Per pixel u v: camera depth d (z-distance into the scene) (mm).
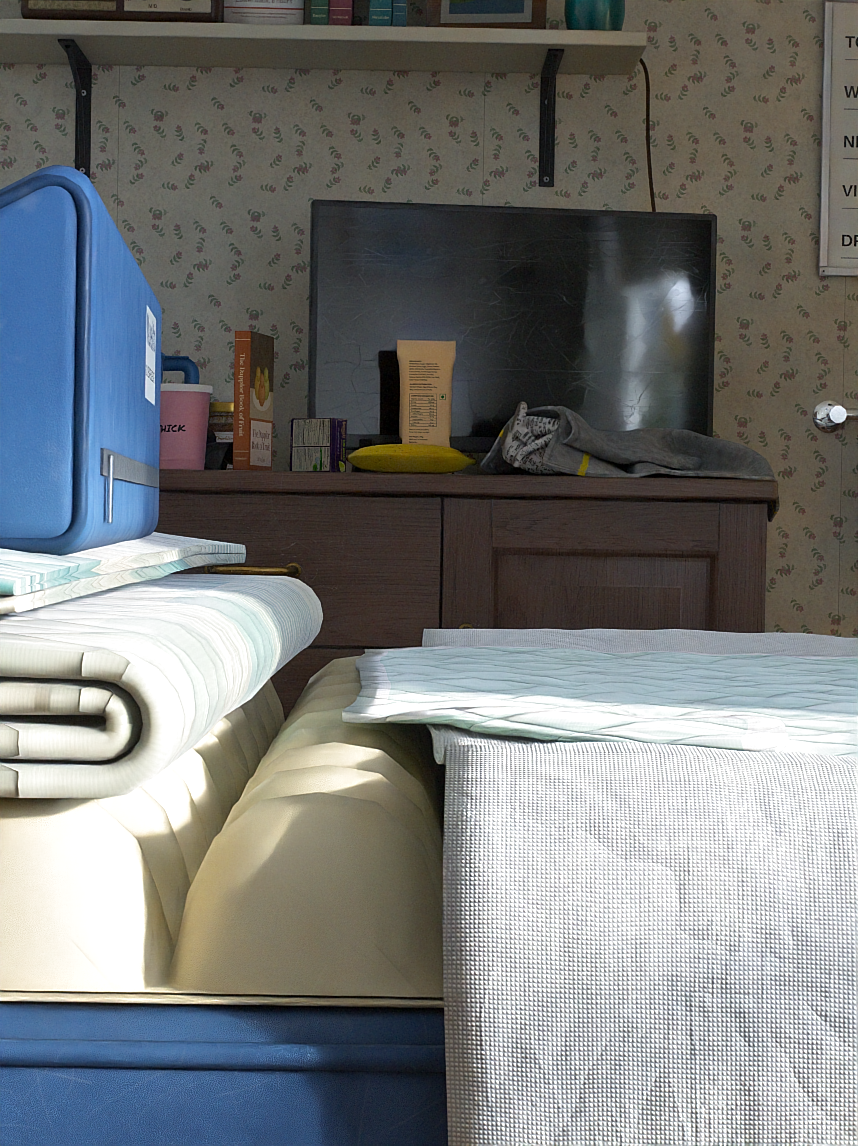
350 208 3290
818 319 3501
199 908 750
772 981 692
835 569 3508
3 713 742
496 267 3321
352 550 3042
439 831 940
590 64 3411
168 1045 710
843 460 3505
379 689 1143
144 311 1183
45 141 3486
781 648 1511
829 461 3505
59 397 867
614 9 3326
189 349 3494
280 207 3491
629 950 694
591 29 3324
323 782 838
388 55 3371
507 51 3327
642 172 3494
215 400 3496
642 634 1532
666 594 3048
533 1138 695
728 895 700
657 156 3494
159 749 736
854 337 3501
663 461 3147
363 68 3472
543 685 1198
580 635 1528
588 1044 692
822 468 3505
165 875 834
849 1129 691
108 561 917
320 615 1534
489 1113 694
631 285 3349
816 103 3494
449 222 3311
